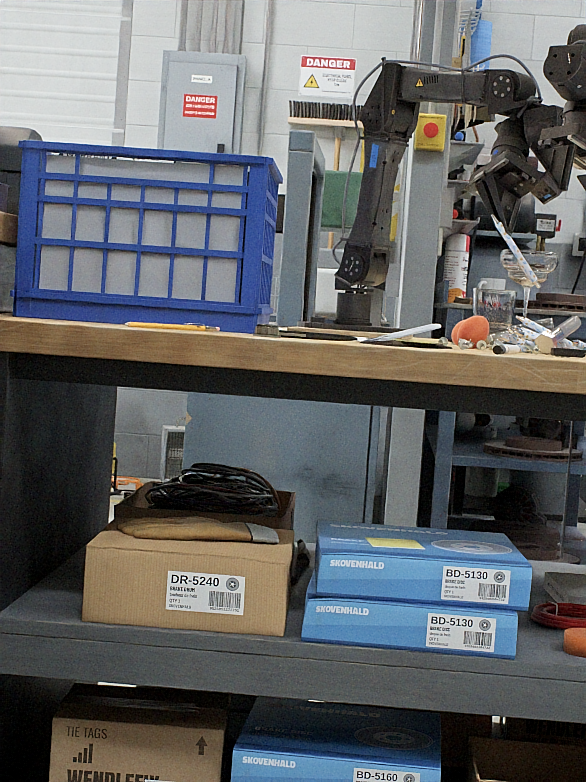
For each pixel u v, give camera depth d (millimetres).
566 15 6734
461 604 2118
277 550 2213
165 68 6754
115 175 2284
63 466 2542
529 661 2099
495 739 2353
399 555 2120
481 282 4897
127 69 7152
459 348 2297
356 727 2324
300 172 4304
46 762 2460
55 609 2216
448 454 4097
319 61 6806
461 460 4099
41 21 7166
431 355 2069
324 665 2113
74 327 2095
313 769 2162
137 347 2092
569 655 2155
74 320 2291
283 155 6842
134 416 6948
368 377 2076
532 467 4089
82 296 2283
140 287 2292
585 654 2146
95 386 2775
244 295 2280
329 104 6752
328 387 2129
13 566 2236
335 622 2116
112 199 2286
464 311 4080
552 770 2350
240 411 4302
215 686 2124
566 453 4148
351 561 2115
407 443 4049
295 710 2396
